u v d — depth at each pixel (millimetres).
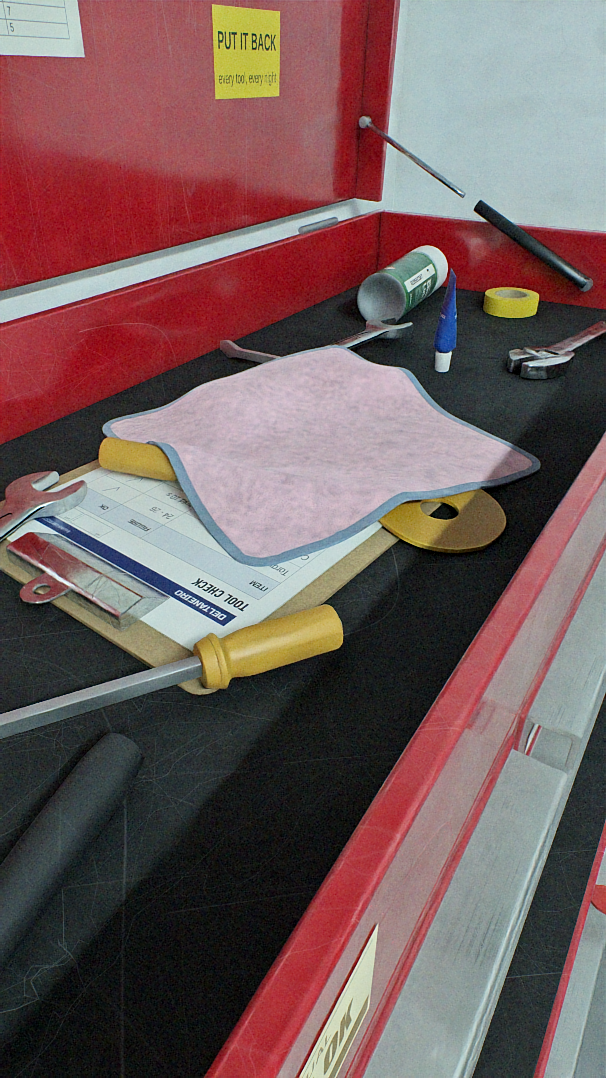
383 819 179
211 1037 211
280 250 775
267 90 739
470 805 272
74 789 256
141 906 243
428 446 525
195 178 691
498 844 286
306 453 514
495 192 1007
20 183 537
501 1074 463
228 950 231
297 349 726
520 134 958
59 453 526
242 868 254
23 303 590
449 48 957
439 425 562
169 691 326
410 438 536
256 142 750
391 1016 235
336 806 276
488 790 303
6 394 532
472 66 952
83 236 600
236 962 228
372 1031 224
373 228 939
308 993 147
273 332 772
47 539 405
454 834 257
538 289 879
